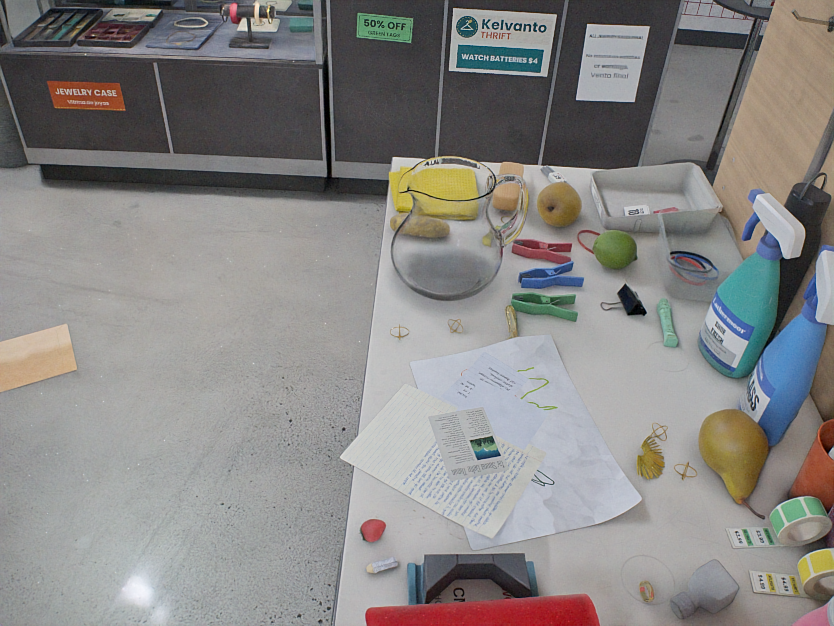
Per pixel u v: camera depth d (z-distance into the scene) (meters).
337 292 2.437
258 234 2.674
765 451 0.826
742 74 2.710
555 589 0.745
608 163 2.733
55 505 1.760
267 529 1.742
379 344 1.016
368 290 2.452
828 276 0.766
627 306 1.084
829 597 0.738
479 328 1.050
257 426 1.984
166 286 2.424
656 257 1.203
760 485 0.855
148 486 1.818
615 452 0.886
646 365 1.005
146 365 2.141
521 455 0.875
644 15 2.360
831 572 0.707
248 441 1.943
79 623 1.537
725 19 4.297
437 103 2.600
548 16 2.373
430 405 0.931
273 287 2.443
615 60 2.466
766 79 1.155
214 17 2.810
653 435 0.909
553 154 2.718
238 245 2.617
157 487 1.817
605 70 2.491
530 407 0.935
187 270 2.494
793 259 0.919
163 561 1.662
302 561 1.681
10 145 2.908
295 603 1.601
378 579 0.746
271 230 2.697
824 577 0.714
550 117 2.618
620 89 2.535
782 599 0.742
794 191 0.892
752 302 0.911
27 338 2.201
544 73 2.505
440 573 0.702
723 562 0.774
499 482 0.843
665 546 0.788
